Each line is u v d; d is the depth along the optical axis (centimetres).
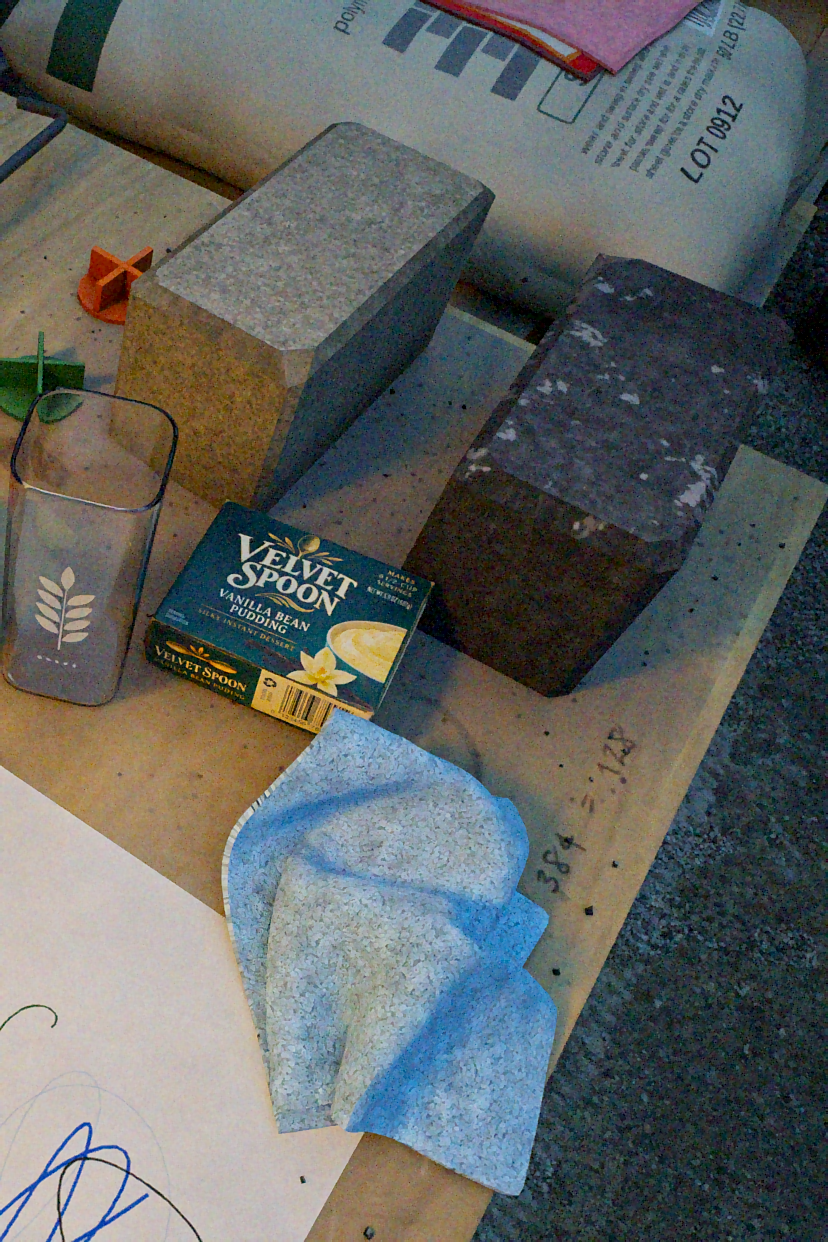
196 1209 40.3
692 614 55.9
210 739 50.6
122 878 46.8
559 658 50.6
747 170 74.1
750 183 73.4
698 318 52.0
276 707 50.0
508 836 44.1
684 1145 118.9
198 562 51.3
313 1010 42.0
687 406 48.9
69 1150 41.1
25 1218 39.9
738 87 76.5
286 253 52.8
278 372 49.5
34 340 63.6
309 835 47.8
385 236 53.9
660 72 76.2
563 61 76.1
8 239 68.1
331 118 77.0
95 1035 43.4
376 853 46.3
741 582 57.2
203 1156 41.3
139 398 56.0
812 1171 118.2
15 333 63.8
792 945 131.6
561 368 49.7
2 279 66.2
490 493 46.5
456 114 75.4
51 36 82.8
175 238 69.0
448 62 76.2
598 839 49.1
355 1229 40.4
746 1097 121.9
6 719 50.6
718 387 49.6
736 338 51.4
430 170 56.9
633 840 49.2
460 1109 41.9
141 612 54.1
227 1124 41.9
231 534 52.3
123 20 80.8
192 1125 41.8
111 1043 43.3
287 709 49.8
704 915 132.8
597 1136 118.8
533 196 73.6
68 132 74.2
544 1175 116.7
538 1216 114.4
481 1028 41.9
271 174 56.6
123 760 49.8
